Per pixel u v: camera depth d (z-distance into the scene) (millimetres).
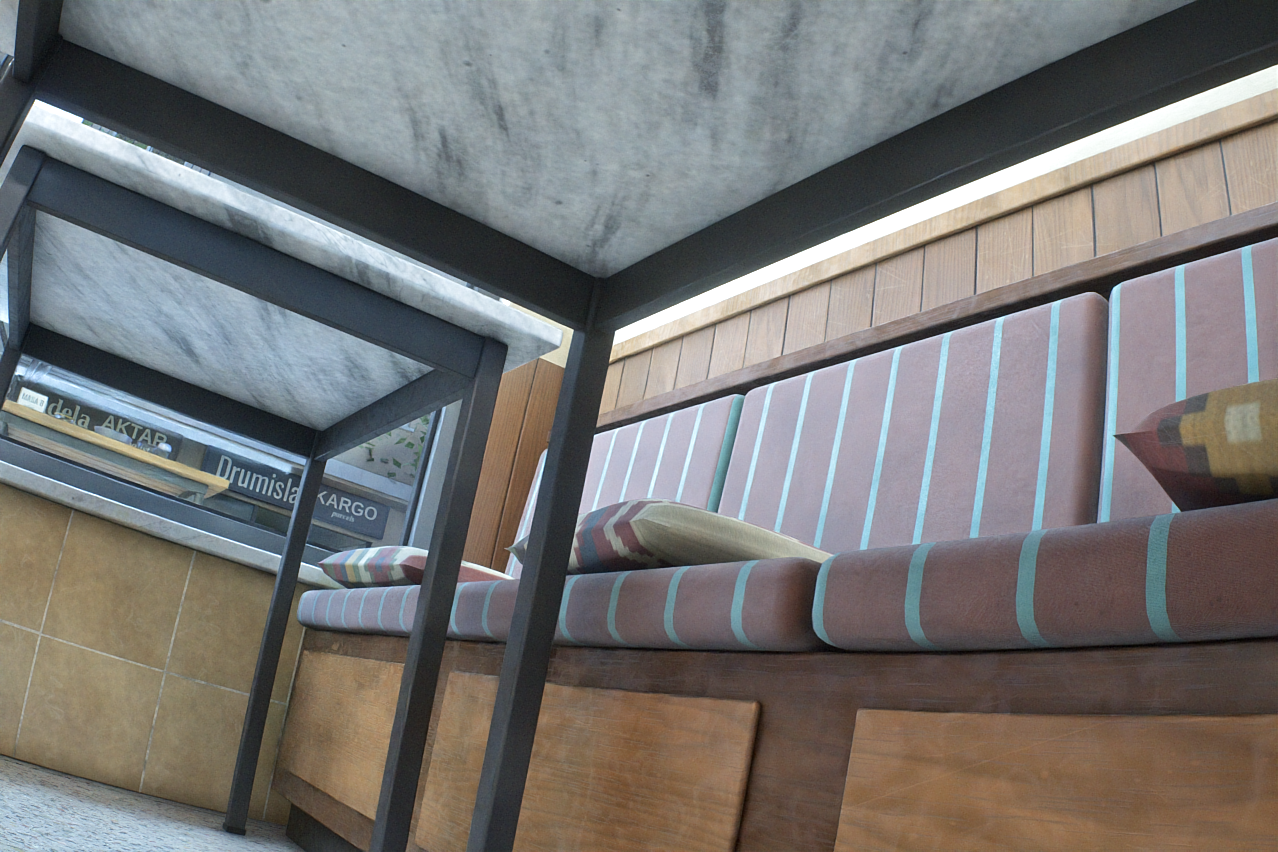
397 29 636
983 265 1307
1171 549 454
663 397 1769
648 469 1688
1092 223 1161
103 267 1144
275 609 1596
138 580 1653
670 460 1643
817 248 1642
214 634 1720
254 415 1631
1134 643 486
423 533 2030
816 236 700
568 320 926
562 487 886
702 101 661
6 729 1457
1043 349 1075
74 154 867
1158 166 1090
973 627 553
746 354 1714
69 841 1040
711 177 751
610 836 792
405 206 843
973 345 1174
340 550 1943
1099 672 495
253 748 1531
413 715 1006
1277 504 414
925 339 1263
